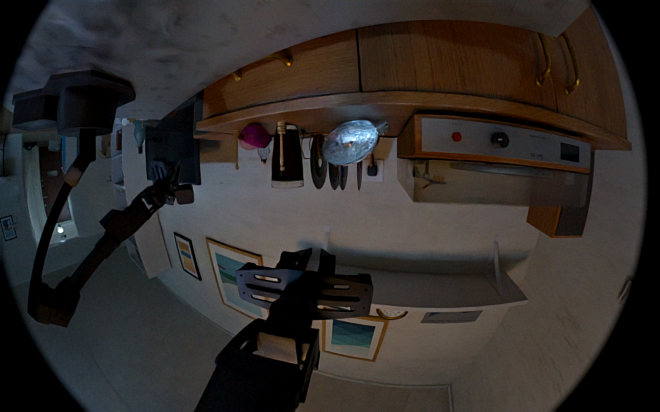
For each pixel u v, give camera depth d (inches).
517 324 15.34
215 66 9.03
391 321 29.04
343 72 10.55
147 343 32.92
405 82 9.39
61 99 3.33
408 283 23.90
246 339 3.93
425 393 25.31
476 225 22.15
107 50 3.59
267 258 36.51
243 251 38.07
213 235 42.12
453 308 16.86
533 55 5.29
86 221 62.98
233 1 4.21
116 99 7.86
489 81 7.37
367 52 9.80
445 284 21.88
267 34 6.77
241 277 6.93
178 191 14.10
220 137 25.27
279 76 12.07
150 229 50.34
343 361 35.02
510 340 14.97
